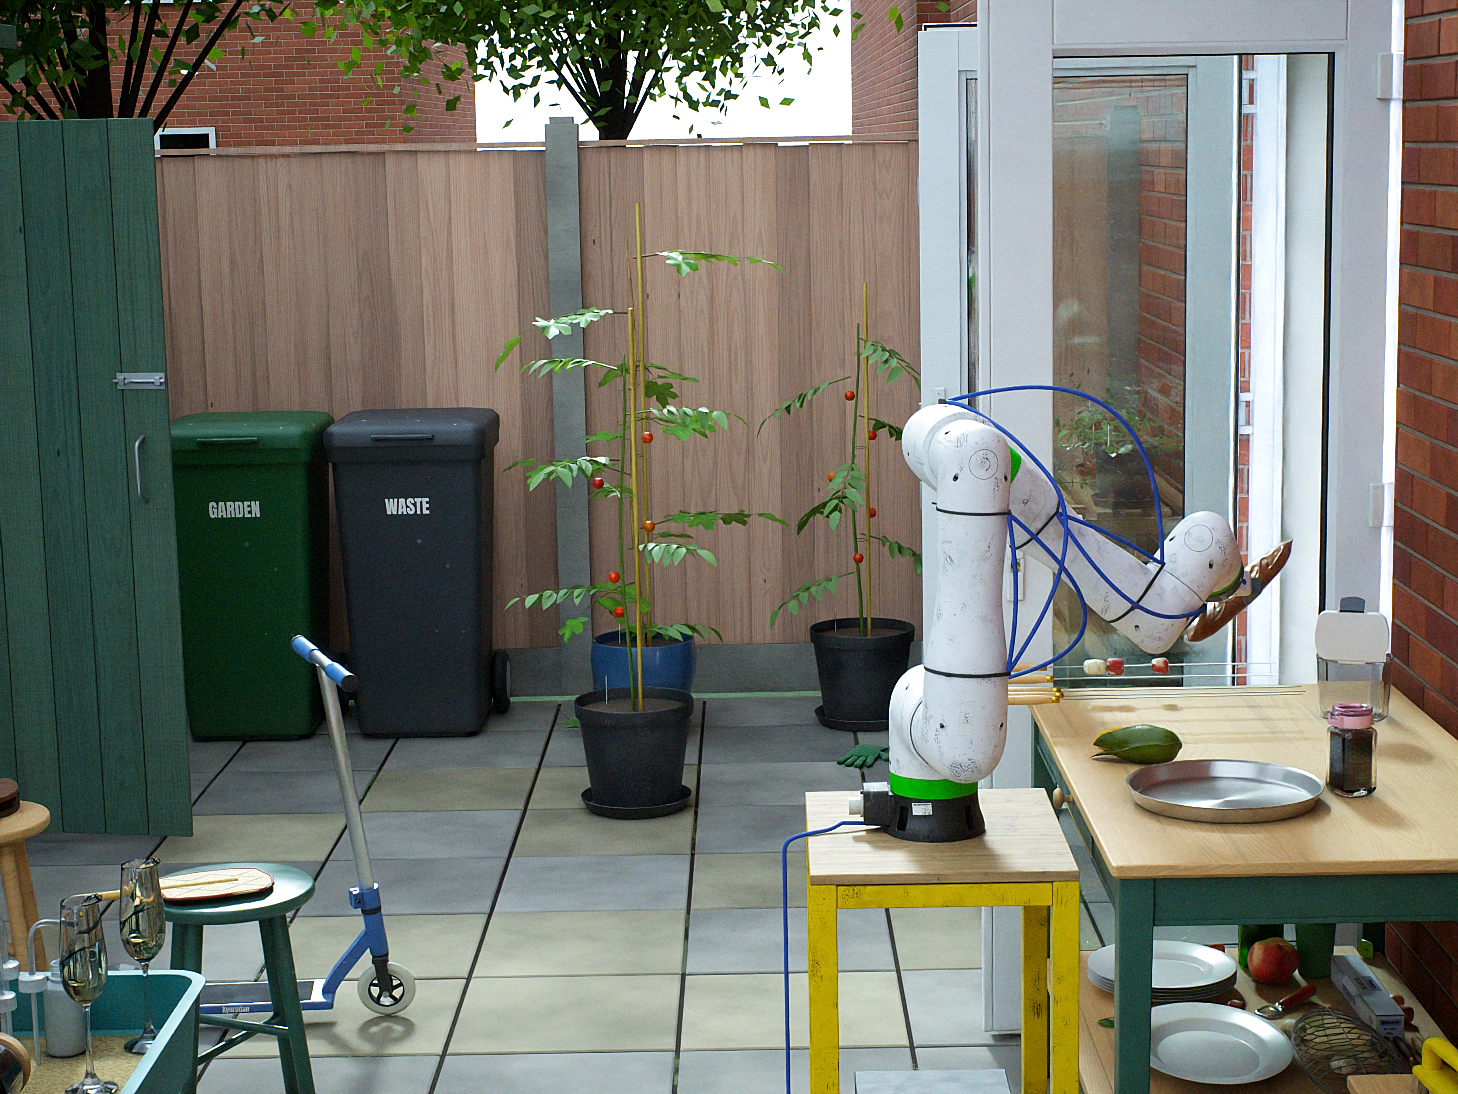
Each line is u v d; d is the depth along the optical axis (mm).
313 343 7985
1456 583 4380
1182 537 3854
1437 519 4487
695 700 8011
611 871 6150
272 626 7481
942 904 3655
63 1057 3676
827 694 7590
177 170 7899
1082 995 4482
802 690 8143
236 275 7948
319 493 7605
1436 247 4457
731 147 7882
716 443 8026
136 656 6345
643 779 6605
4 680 6422
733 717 7762
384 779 7093
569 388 7956
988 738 3615
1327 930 4527
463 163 7892
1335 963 4487
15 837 4930
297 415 7582
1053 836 3822
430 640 7489
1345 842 3625
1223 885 3561
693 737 7512
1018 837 3821
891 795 3841
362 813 6733
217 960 5533
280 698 7531
